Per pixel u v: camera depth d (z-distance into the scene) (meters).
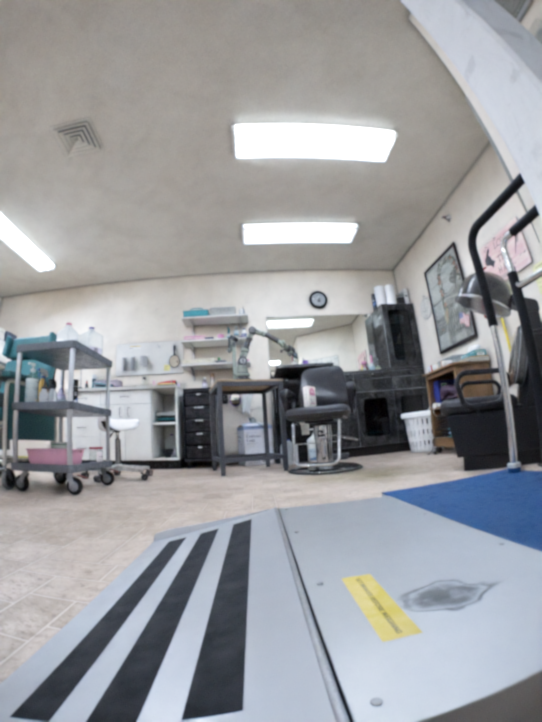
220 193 2.741
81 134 1.858
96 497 1.541
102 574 0.587
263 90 1.744
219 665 0.238
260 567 0.472
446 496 0.765
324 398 2.786
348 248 3.782
